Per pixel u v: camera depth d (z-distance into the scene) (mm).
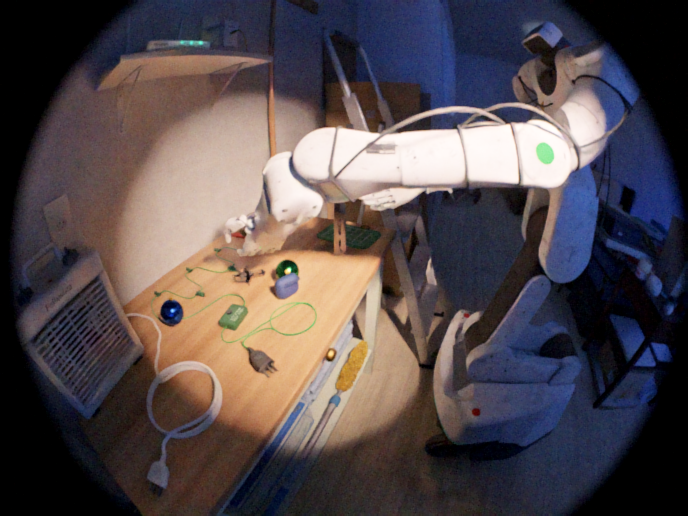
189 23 445
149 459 232
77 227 379
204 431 306
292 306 566
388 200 759
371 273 687
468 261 2125
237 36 638
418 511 629
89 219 412
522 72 499
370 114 1260
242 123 852
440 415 783
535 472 645
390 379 1204
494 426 626
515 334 676
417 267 1224
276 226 413
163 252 676
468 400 698
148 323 491
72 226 359
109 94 345
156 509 161
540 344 830
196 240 798
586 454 599
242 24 632
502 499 587
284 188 366
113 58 296
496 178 289
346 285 638
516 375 714
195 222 778
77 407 209
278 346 473
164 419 305
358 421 1012
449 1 2060
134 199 540
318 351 467
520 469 687
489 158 282
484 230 2674
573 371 626
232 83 733
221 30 570
